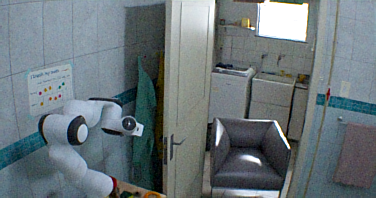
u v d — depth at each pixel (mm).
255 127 3081
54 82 1373
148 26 2101
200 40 2110
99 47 1652
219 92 4431
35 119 1295
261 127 3086
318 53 2074
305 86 4024
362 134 2012
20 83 1176
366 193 2196
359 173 2094
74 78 1510
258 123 3111
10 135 1160
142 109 2072
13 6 1044
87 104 1206
